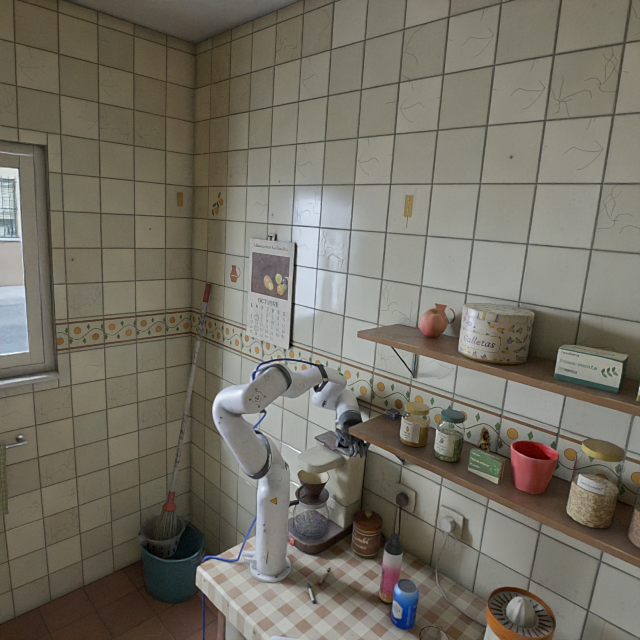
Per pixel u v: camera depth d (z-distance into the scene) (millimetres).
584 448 982
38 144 1770
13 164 1753
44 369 1973
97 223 1981
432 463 1216
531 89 1129
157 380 2325
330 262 1666
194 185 2250
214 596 1348
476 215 1266
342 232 1612
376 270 1524
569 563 1177
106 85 1899
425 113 1341
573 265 1105
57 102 1786
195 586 2234
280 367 1350
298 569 1435
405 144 1399
